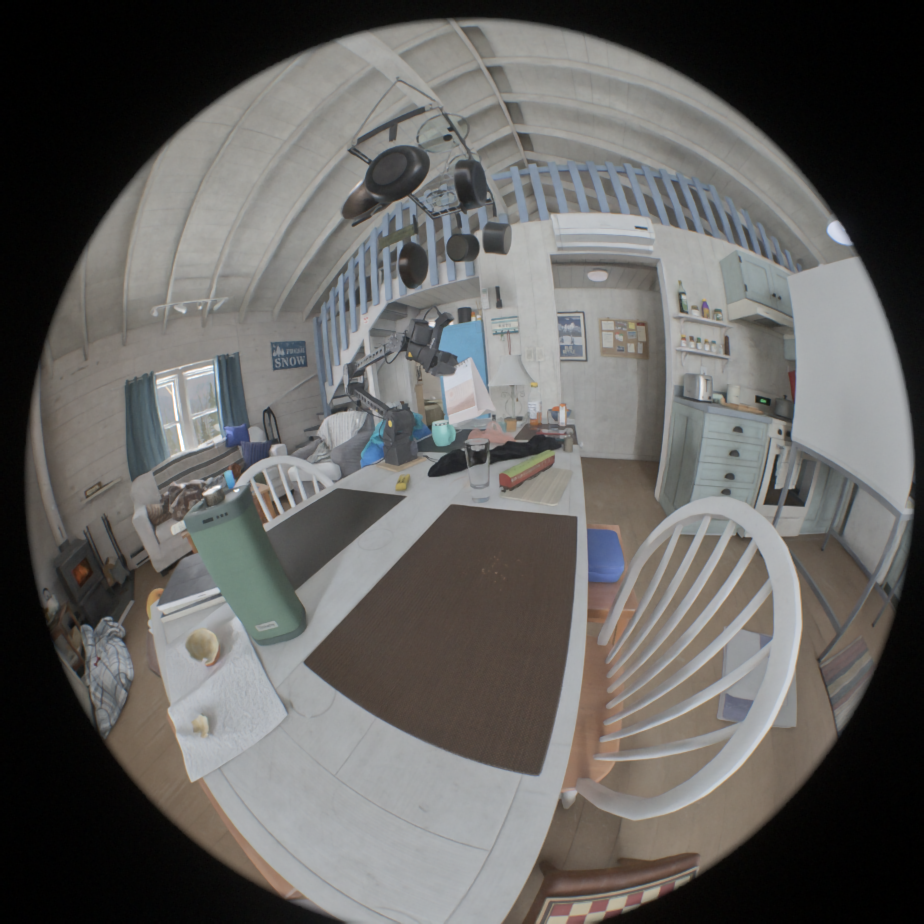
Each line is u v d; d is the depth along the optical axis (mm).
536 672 219
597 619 652
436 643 268
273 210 1219
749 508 176
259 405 2976
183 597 230
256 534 225
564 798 275
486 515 545
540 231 1429
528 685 206
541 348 1842
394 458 901
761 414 893
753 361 1082
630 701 601
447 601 332
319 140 670
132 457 1081
